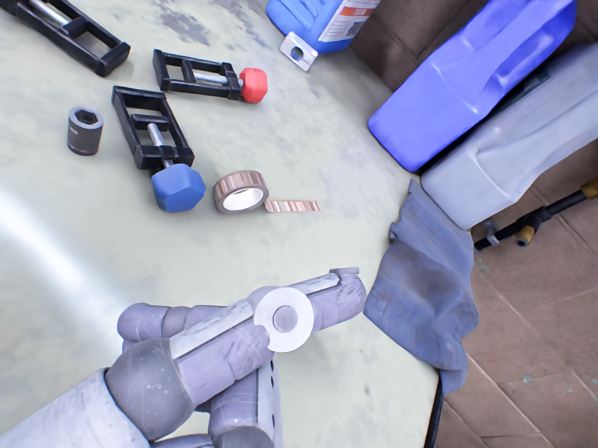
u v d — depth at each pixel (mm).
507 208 698
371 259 359
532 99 443
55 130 232
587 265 675
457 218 510
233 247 266
